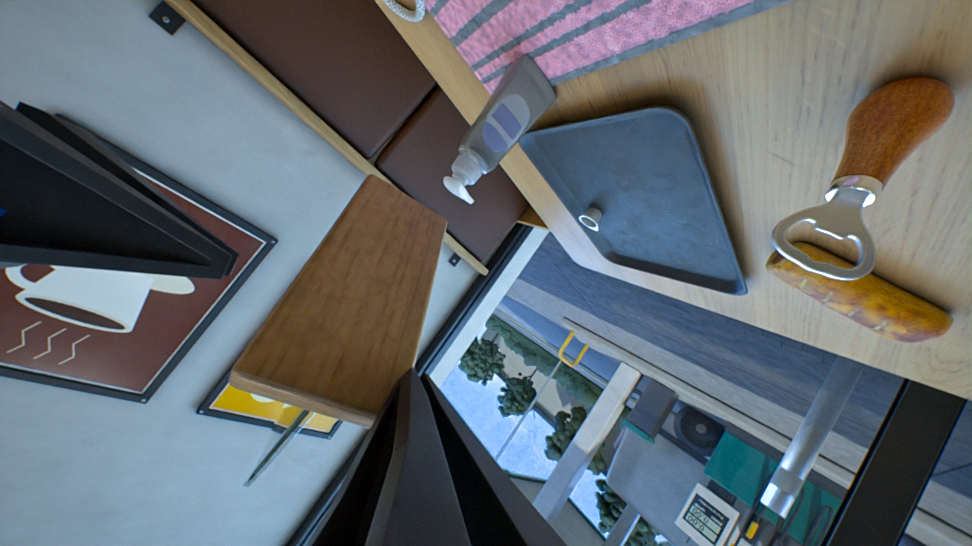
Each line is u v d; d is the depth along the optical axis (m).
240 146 0.768
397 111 0.882
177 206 0.126
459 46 0.422
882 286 0.322
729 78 0.259
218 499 0.993
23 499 0.738
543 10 0.304
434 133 0.956
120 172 0.116
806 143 0.265
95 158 0.114
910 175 0.239
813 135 0.257
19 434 0.702
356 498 0.073
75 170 0.091
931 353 0.374
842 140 0.247
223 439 0.948
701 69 0.266
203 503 0.971
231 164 0.768
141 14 0.623
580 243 0.753
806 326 0.480
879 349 0.424
